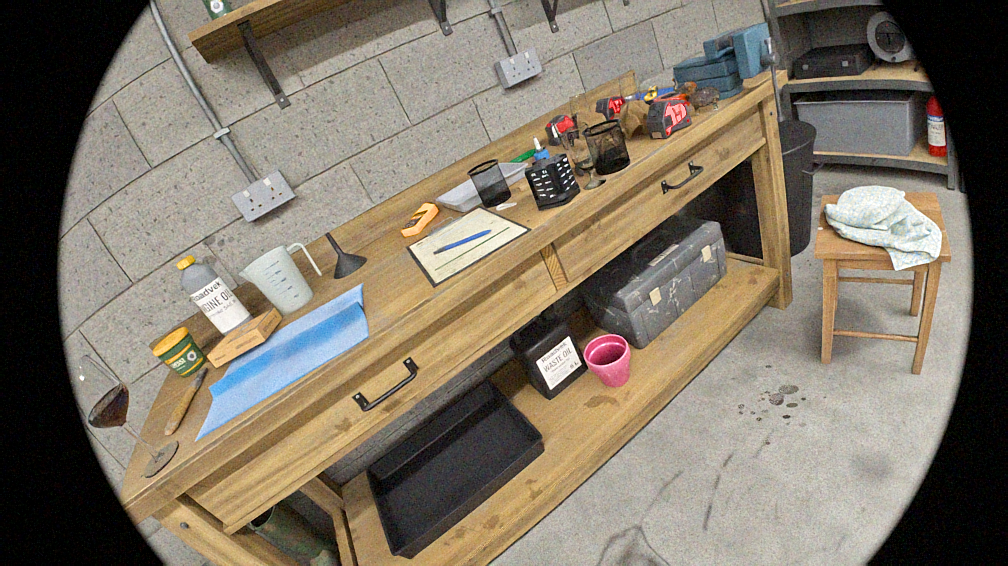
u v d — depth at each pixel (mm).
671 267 1295
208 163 968
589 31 1426
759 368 1304
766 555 849
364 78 1108
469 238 858
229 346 809
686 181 945
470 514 1062
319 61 1039
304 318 885
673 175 979
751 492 992
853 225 1012
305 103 1050
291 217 1106
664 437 1244
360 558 1057
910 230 859
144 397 1002
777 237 1312
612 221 916
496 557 1121
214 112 945
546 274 859
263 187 1017
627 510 1096
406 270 882
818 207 1895
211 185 984
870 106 1721
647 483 1140
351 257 1046
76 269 845
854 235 962
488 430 1297
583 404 1238
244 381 729
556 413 1250
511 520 1007
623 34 1504
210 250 1019
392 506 1177
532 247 781
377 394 734
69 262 829
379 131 1167
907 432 903
